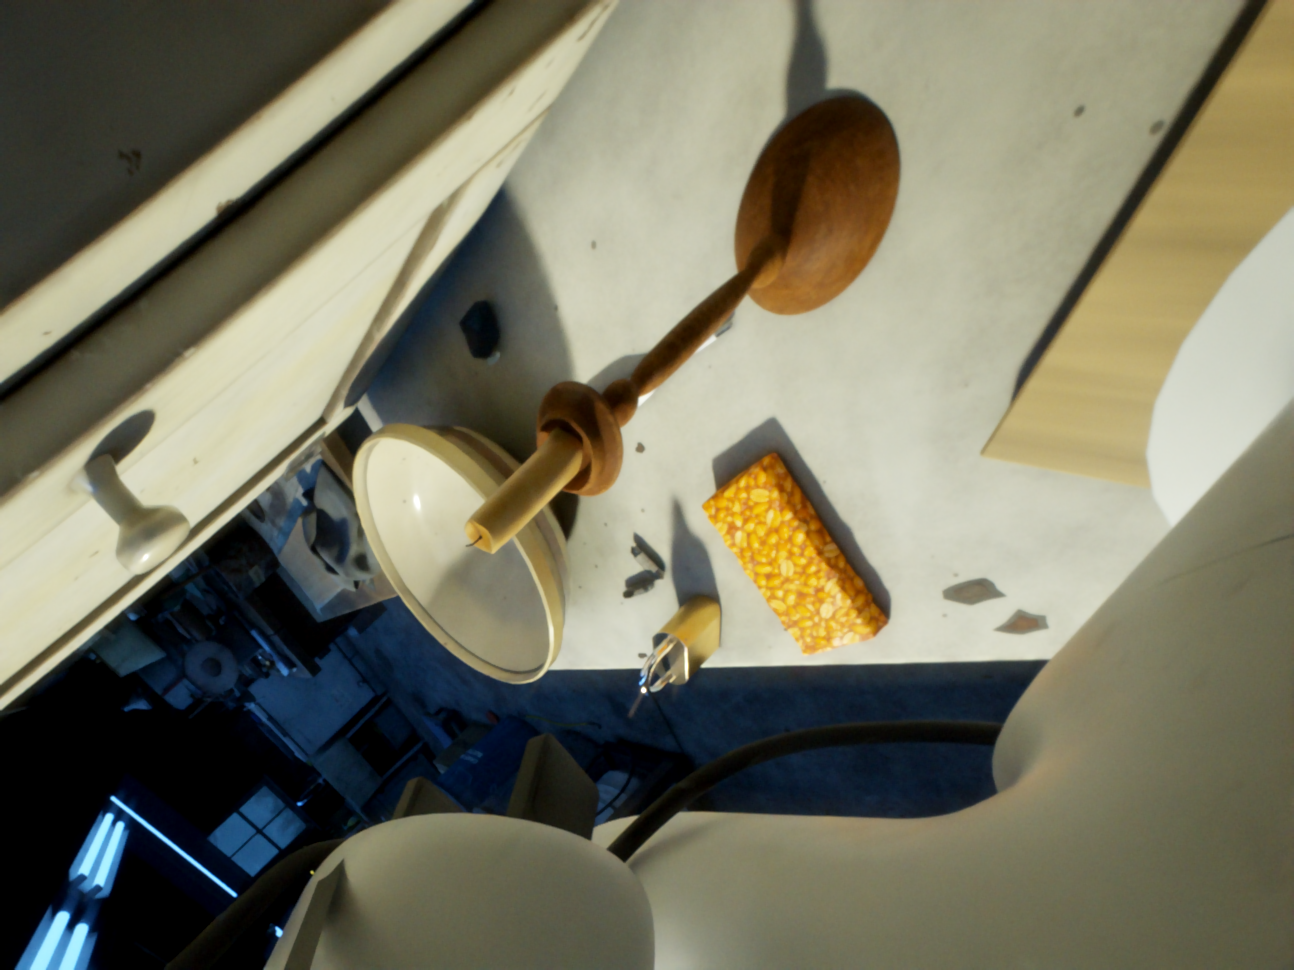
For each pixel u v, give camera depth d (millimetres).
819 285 235
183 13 142
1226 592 77
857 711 1428
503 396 400
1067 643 100
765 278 226
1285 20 140
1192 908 55
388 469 466
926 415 246
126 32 139
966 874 71
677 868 114
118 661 1896
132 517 196
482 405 420
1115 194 181
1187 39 158
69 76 137
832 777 1659
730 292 218
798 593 329
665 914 108
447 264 338
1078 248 192
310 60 154
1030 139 184
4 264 139
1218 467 143
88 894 2504
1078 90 174
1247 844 56
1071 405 205
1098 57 168
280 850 5318
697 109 231
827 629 332
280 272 183
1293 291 120
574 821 103
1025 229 196
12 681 433
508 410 406
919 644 317
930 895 72
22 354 158
